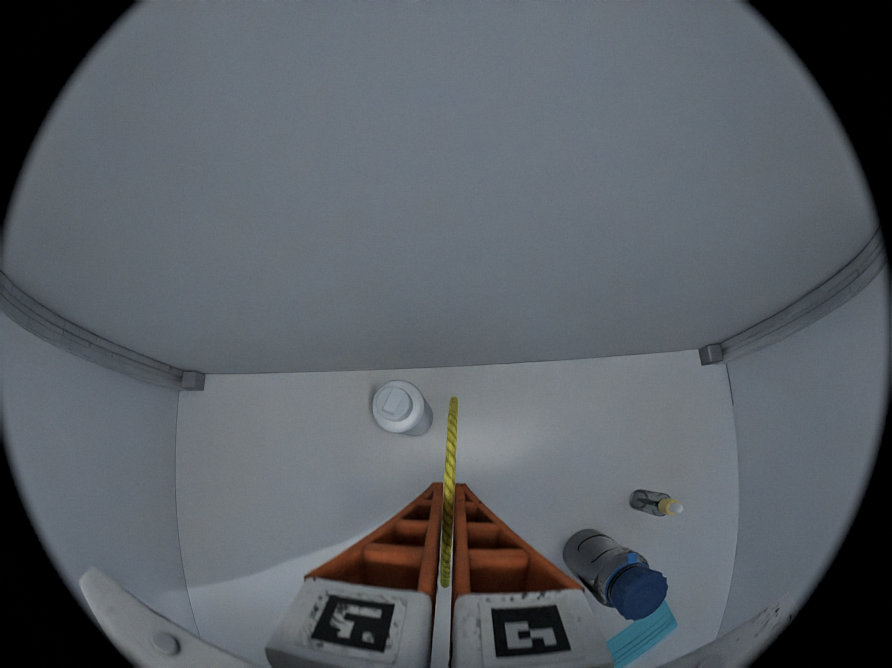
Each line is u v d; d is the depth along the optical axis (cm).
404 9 6.6
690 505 38.8
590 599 35.9
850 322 18.2
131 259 16.1
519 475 42.1
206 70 7.0
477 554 7.3
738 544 35.0
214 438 44.7
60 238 11.6
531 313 29.0
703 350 44.6
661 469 41.0
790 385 30.2
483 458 43.1
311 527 40.7
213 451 44.1
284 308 25.6
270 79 8.2
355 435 44.6
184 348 34.6
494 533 8.7
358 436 44.5
